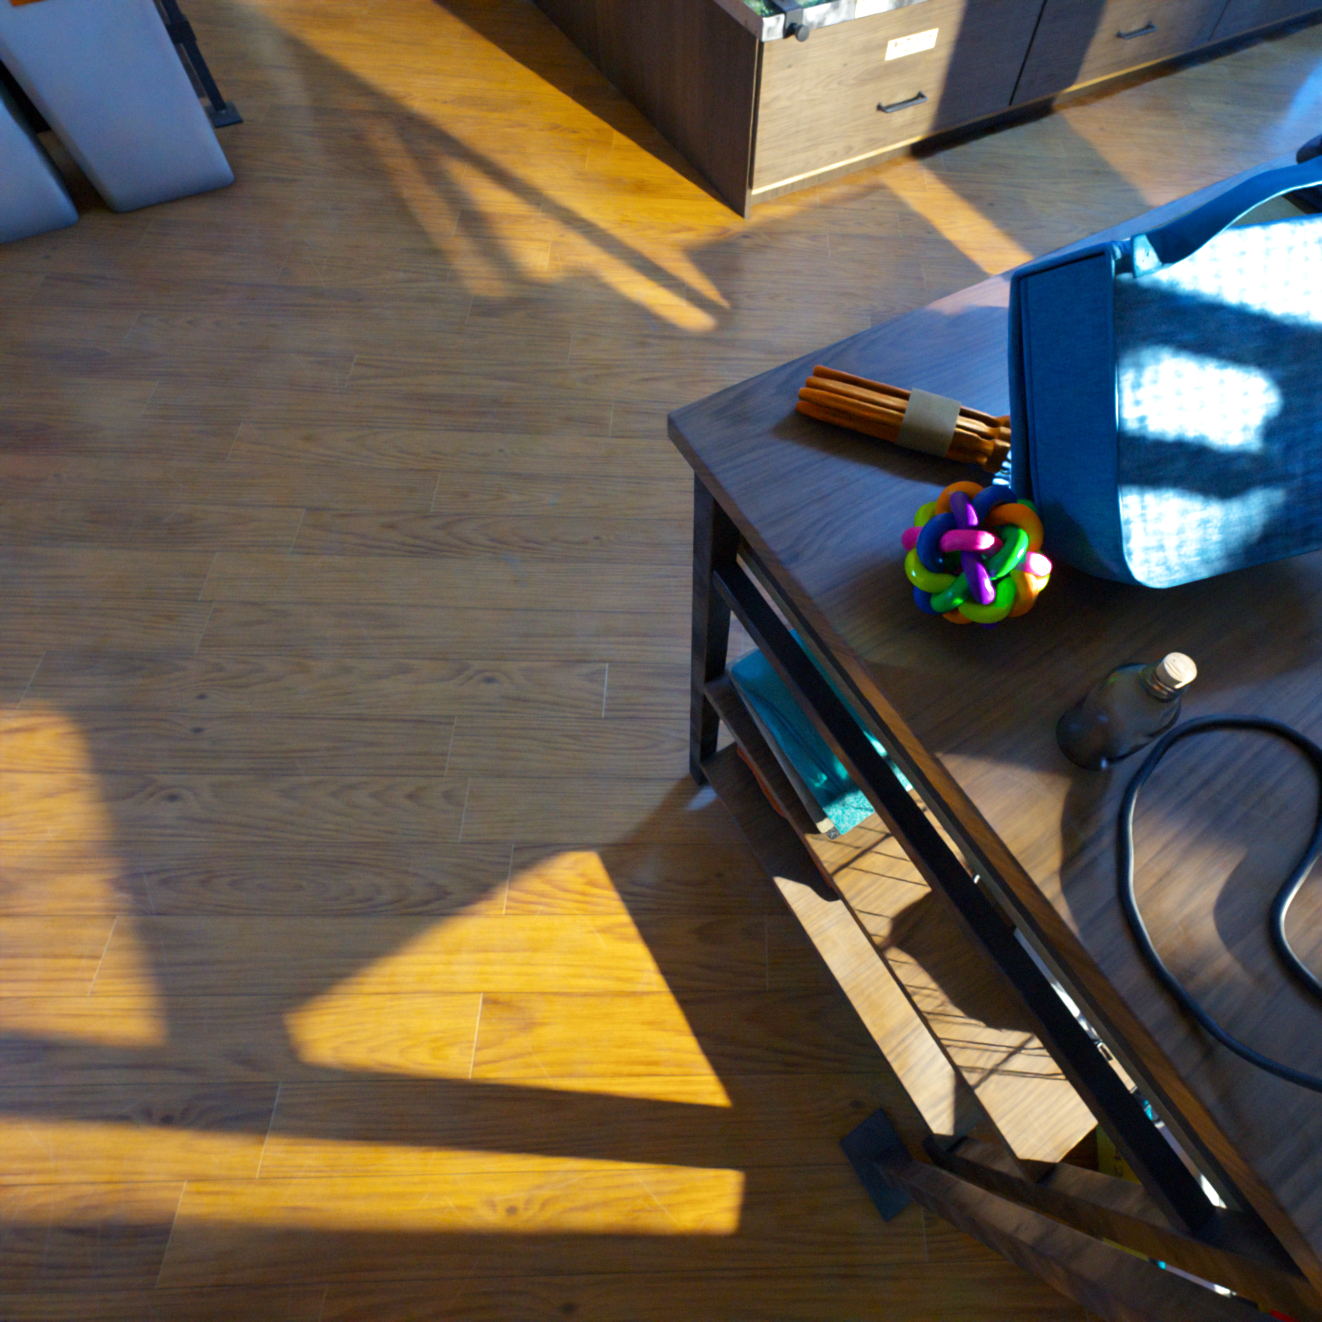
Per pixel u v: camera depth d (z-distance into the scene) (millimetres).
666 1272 941
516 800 1208
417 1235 941
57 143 1922
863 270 1910
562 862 1168
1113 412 407
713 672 891
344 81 2149
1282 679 490
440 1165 976
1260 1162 360
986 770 445
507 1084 1024
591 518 1483
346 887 1128
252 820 1165
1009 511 442
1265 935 411
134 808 1161
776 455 550
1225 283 403
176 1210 936
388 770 1217
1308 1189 356
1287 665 495
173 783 1183
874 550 516
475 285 1780
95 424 1506
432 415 1580
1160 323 399
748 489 533
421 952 1094
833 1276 951
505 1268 932
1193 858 429
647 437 1593
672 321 1770
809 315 1814
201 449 1495
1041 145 2251
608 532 1470
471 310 1739
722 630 812
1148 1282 422
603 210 1951
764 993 1100
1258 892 422
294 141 1998
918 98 1970
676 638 1369
